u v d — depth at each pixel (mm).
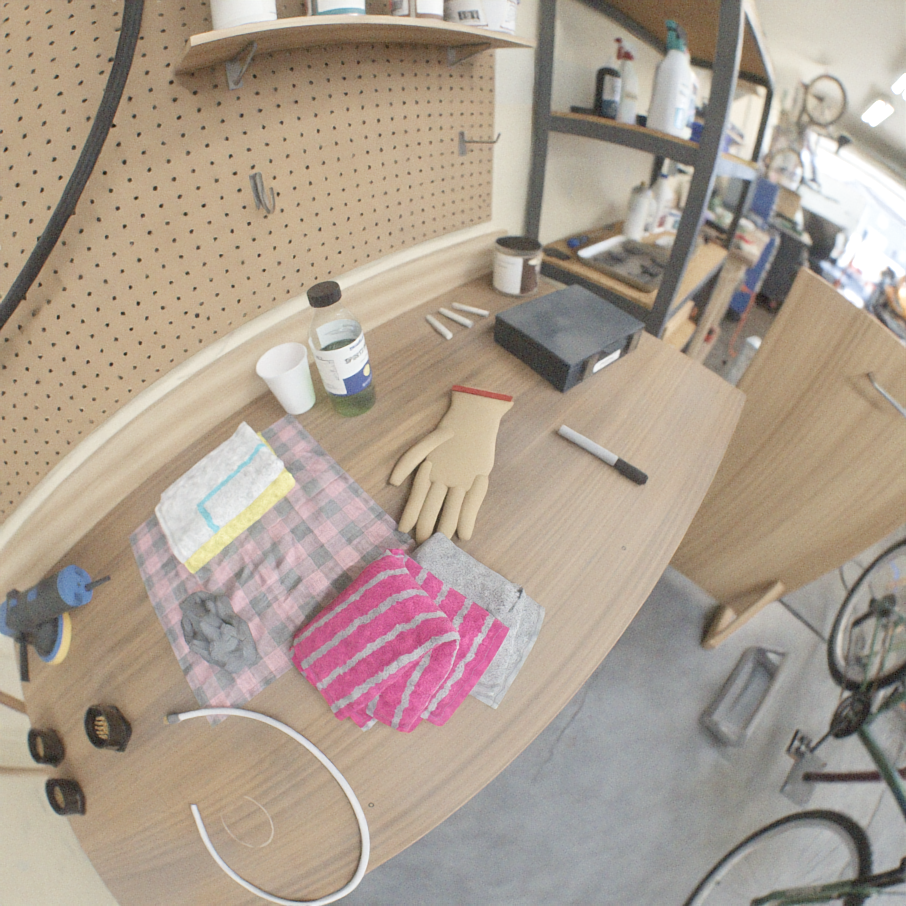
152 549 394
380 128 398
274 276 455
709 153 391
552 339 545
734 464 786
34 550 317
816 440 564
